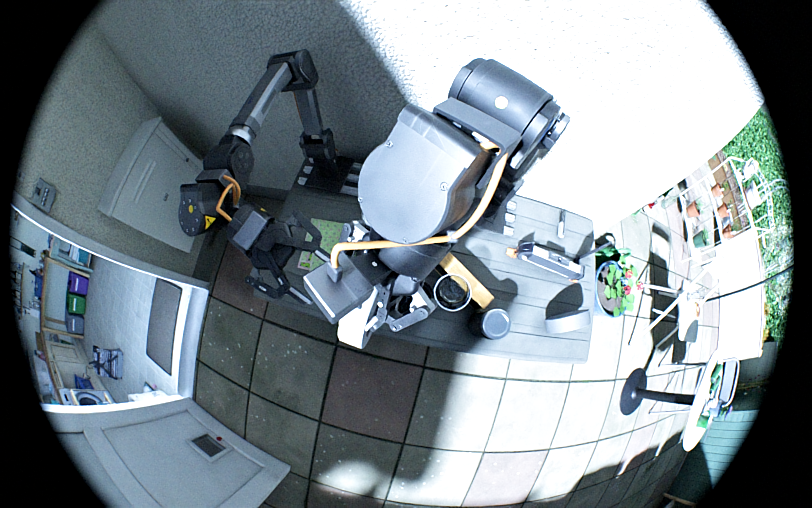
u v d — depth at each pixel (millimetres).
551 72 349
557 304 663
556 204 794
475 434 1006
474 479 909
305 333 1177
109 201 398
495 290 681
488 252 711
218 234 1293
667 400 622
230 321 1181
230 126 303
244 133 302
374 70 470
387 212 136
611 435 897
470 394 1078
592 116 400
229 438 874
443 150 109
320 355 1142
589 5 167
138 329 1114
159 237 667
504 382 1093
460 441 997
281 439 983
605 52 239
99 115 268
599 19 181
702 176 1654
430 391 1088
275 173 1073
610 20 168
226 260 1291
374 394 1085
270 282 687
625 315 1161
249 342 1150
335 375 1112
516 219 746
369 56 432
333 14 325
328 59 447
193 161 767
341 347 1160
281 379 1096
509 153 124
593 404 998
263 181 1186
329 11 317
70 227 257
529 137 131
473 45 356
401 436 1014
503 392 1073
